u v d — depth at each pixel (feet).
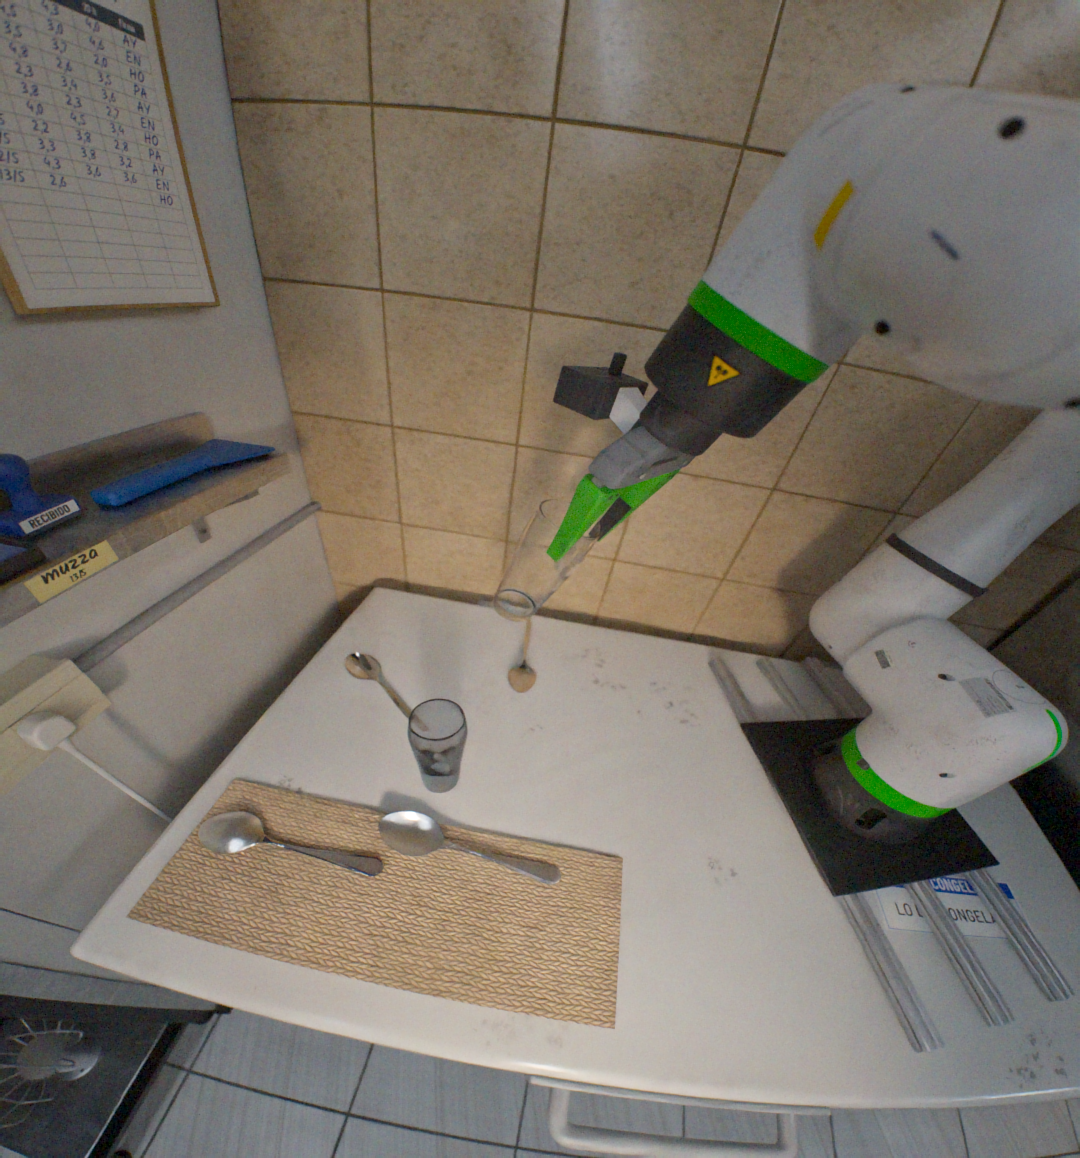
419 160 1.453
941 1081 1.028
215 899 1.242
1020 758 1.162
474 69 1.260
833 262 0.594
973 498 1.424
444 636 2.377
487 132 1.375
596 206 1.481
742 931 1.357
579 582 2.711
